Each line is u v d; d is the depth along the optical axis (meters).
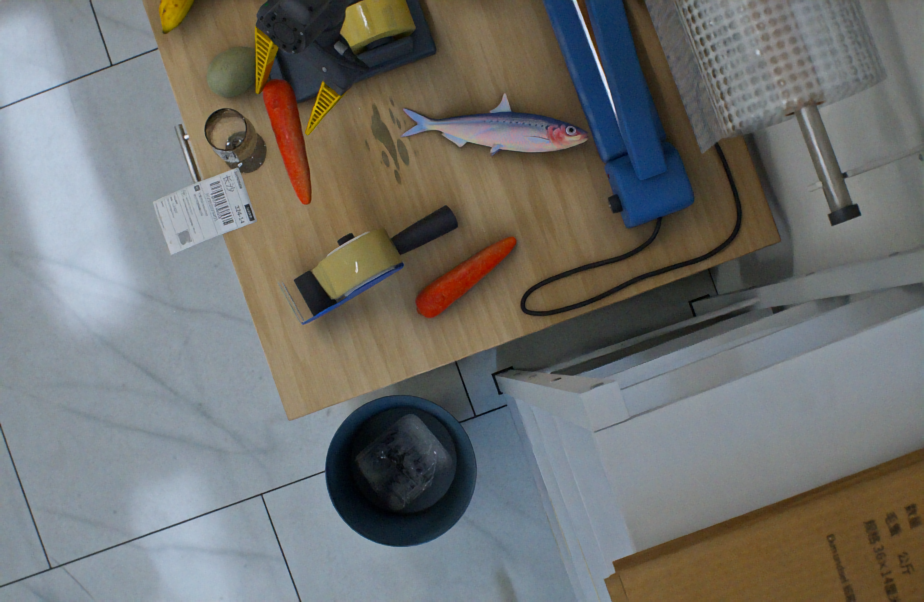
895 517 1.247
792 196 2.235
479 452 3.026
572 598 3.019
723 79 1.536
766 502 1.282
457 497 2.841
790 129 2.120
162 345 3.024
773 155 2.259
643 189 2.208
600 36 2.092
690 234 2.292
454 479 3.003
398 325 2.282
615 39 2.096
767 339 1.717
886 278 1.738
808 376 1.286
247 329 3.028
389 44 2.195
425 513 2.969
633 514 1.280
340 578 3.015
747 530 1.246
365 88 2.293
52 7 3.043
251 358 3.026
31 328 3.022
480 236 2.288
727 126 1.554
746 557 1.245
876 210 1.870
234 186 2.285
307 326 2.280
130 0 3.046
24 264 3.026
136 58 3.042
